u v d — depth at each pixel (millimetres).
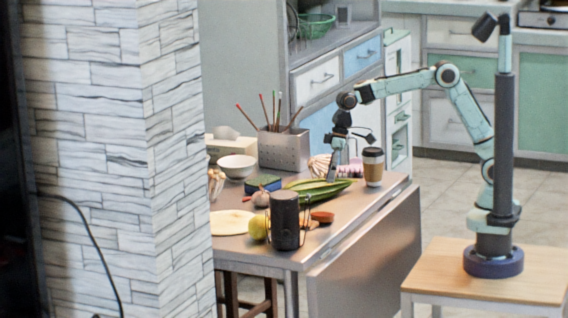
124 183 1732
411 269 3393
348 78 4720
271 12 4206
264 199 3169
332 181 3018
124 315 1808
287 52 4246
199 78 1808
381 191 3269
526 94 5627
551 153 5648
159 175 1733
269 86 4298
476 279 3130
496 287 3073
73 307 1853
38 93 1759
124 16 1646
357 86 3020
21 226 1733
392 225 3232
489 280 3119
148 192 1716
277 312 3980
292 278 2877
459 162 5903
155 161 1719
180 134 1774
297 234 2880
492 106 5726
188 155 1802
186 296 1839
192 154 1812
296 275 2882
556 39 5449
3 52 1652
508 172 2982
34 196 1726
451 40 5725
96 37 1679
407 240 3346
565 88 5527
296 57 4398
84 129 1738
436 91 5834
